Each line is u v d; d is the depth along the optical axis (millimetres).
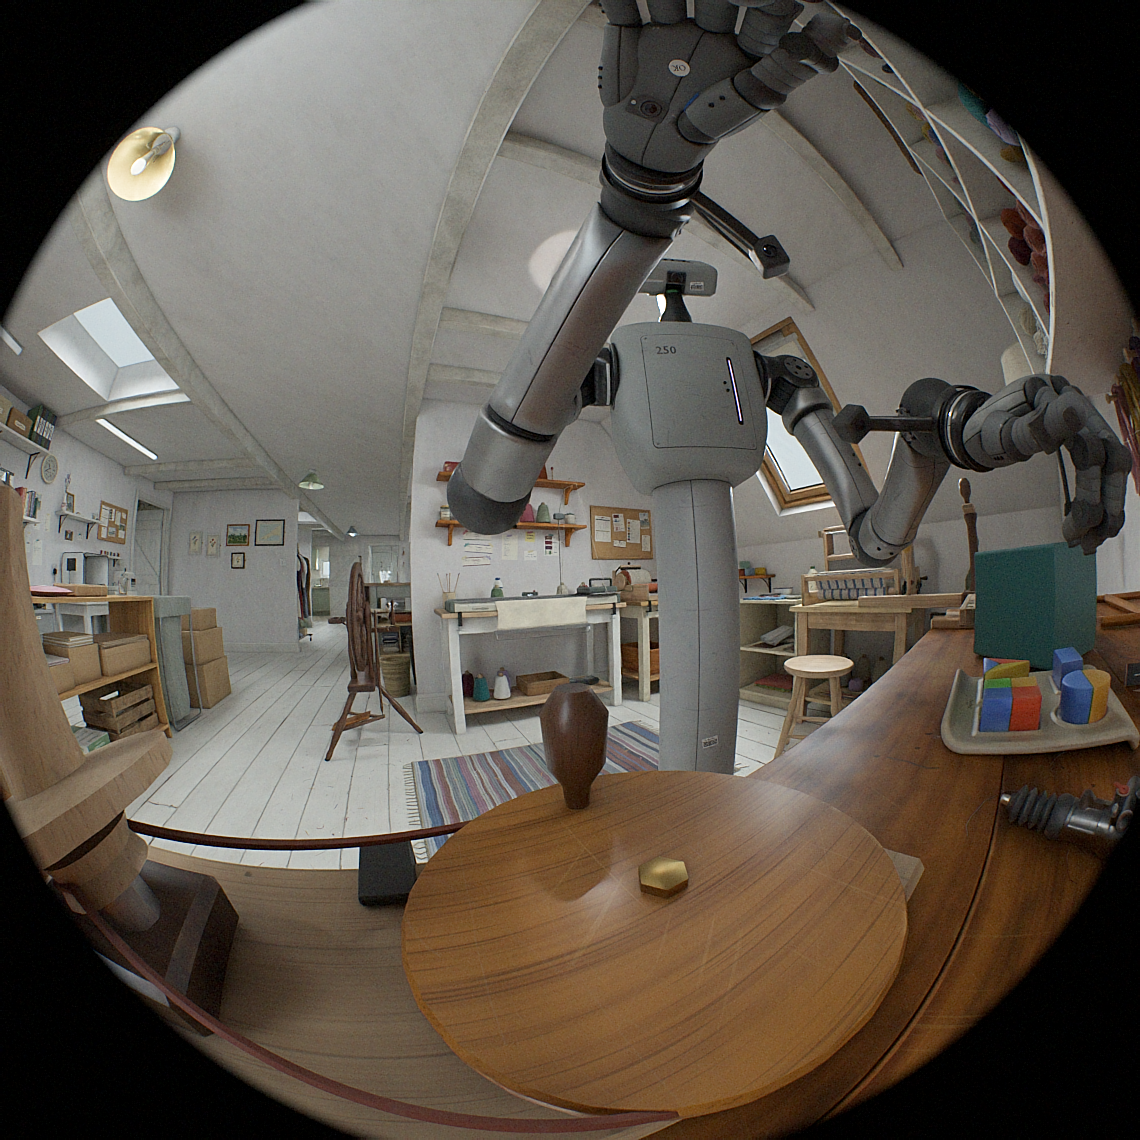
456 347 1866
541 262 1271
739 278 1297
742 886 71
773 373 557
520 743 1828
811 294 1260
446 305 1491
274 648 3838
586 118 567
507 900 75
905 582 1267
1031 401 66
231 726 1490
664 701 613
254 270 870
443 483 2465
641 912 68
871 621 1395
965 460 153
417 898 71
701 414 541
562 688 133
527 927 64
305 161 486
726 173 733
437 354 1908
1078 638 121
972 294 622
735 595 585
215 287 835
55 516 885
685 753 565
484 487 348
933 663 307
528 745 1792
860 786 145
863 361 1299
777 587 2568
